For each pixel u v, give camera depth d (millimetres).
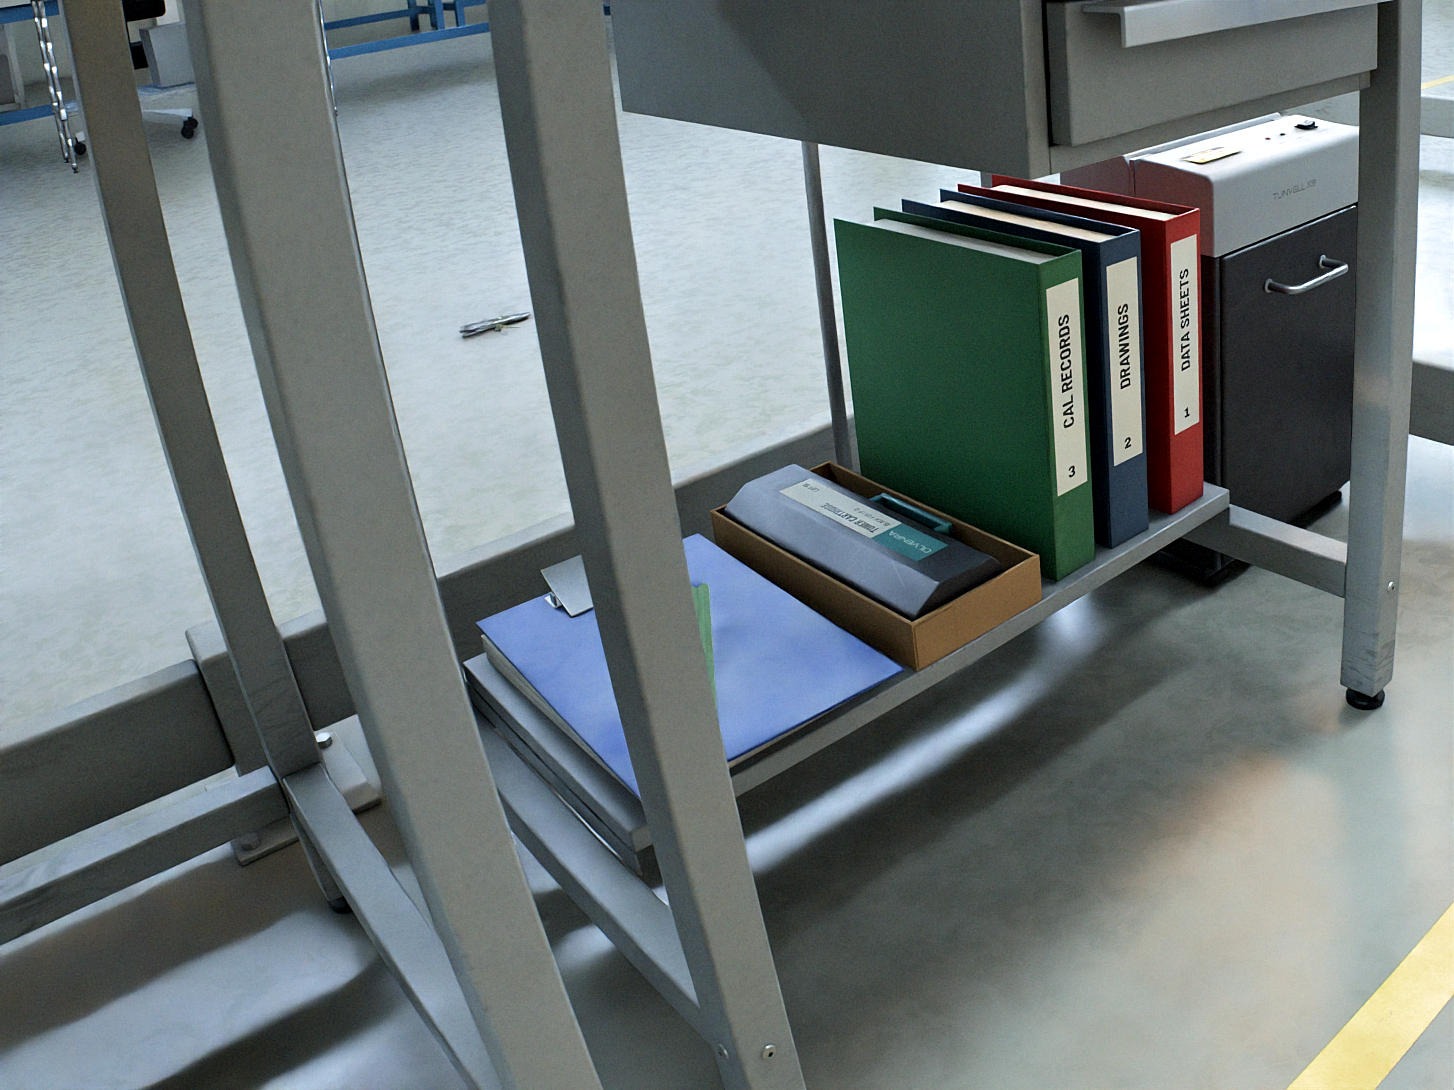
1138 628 1413
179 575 1543
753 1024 702
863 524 1123
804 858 1073
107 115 762
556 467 1865
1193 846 1074
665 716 623
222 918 961
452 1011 709
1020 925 992
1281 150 1423
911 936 983
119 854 830
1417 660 1320
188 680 1020
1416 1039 852
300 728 932
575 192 542
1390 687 1278
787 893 1031
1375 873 1025
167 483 1821
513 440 1964
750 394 2117
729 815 664
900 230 1195
